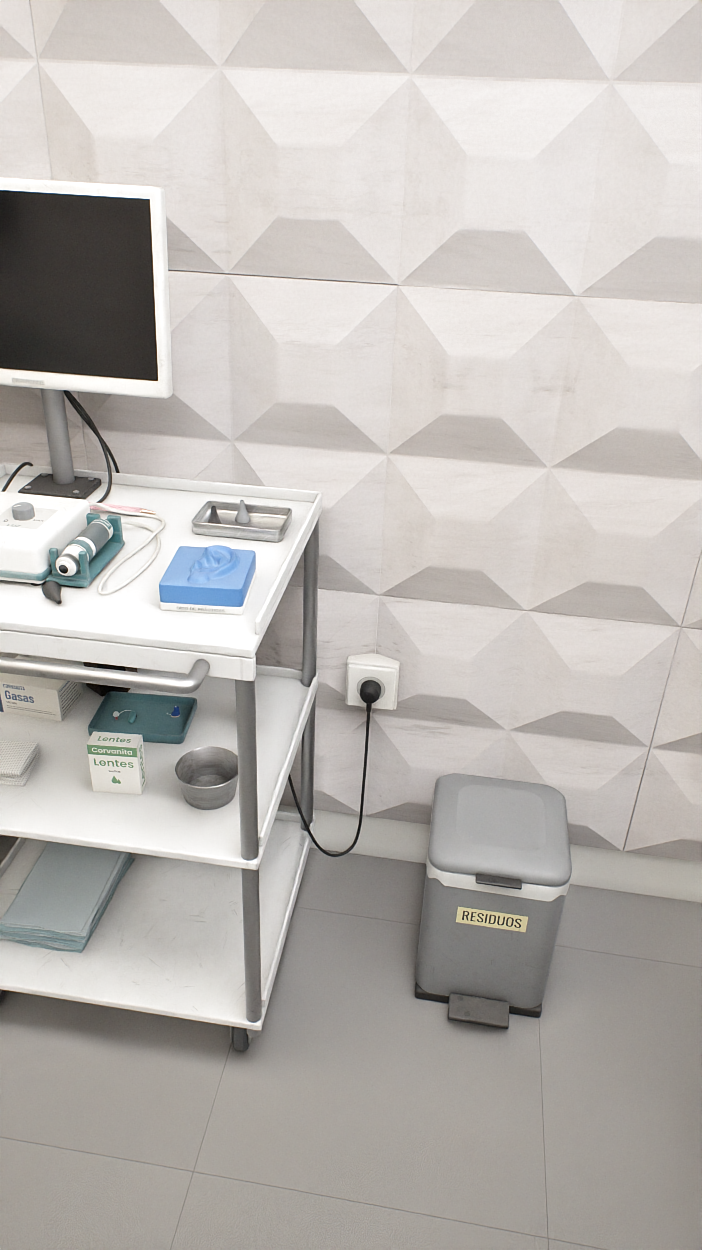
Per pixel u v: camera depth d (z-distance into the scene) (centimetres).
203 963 141.3
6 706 141.4
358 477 139.3
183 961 141.5
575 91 111.1
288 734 139.7
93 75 118.3
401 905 171.1
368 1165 129.1
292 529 127.6
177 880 156.2
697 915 171.7
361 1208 124.1
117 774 124.7
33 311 118.9
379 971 157.8
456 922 142.1
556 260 119.8
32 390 139.4
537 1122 135.4
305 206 119.4
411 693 156.0
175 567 107.9
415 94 113.9
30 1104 135.2
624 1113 137.2
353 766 168.7
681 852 166.6
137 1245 119.3
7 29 116.7
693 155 110.1
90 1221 121.6
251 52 114.1
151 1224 121.5
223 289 129.7
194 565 107.1
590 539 136.7
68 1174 126.7
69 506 117.3
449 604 149.6
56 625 102.0
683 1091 140.7
